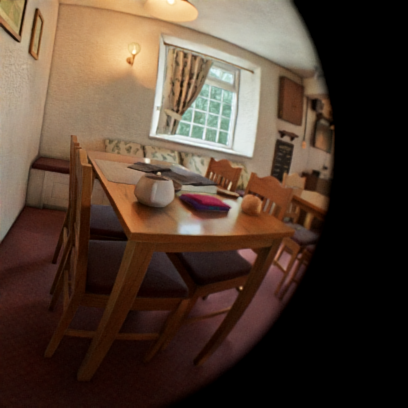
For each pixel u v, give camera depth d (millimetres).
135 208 693
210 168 1506
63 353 851
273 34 1630
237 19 1749
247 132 2630
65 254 1234
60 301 1228
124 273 595
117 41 2628
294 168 2421
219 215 673
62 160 2781
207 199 746
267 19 1439
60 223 2263
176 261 1006
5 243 1784
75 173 1026
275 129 2425
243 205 709
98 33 2645
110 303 638
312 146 2298
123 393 604
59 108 2826
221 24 2022
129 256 591
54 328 1013
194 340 856
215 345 643
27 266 1536
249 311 962
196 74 2622
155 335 748
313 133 2269
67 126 2838
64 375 721
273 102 2381
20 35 1354
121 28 2598
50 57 2677
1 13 1035
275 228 550
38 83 2273
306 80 2094
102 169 1151
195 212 693
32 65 1913
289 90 2197
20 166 2096
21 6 1291
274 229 543
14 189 1995
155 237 537
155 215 650
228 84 2786
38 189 2531
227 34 2199
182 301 701
